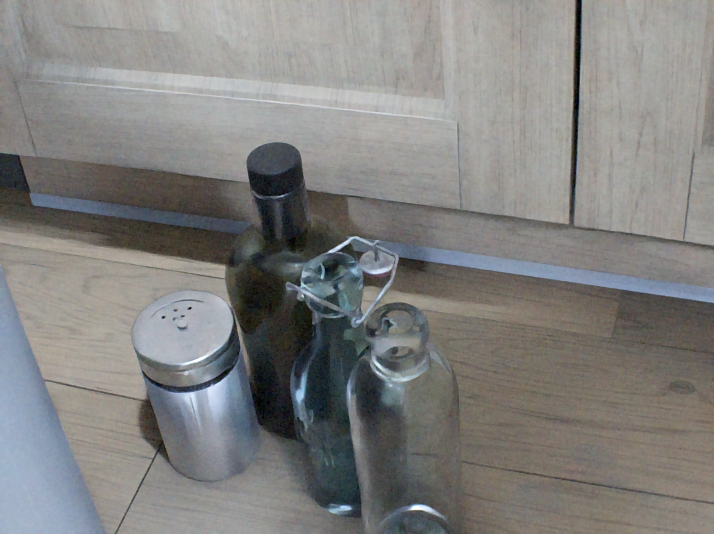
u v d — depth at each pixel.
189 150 0.795
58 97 0.798
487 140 0.715
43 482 0.462
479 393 0.787
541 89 0.678
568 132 0.692
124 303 0.881
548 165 0.713
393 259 0.658
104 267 0.913
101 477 0.760
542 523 0.705
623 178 0.702
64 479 0.475
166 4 0.718
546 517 0.708
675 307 0.829
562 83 0.671
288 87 0.741
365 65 0.710
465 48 0.675
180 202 0.927
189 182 0.909
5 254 0.936
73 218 0.962
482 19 0.658
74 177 0.944
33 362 0.446
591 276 0.847
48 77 0.790
